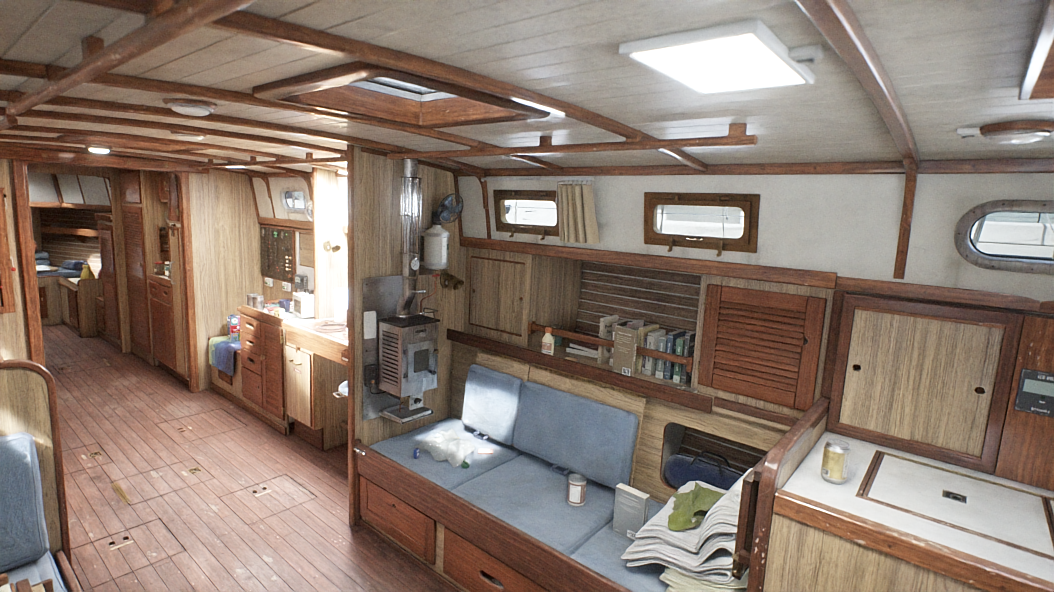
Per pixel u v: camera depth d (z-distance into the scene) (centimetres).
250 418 405.9
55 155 364.3
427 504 236.4
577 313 322.8
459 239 309.0
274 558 249.4
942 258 168.4
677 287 280.4
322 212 375.3
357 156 252.2
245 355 409.5
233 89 137.1
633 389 233.5
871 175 175.2
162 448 351.7
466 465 251.5
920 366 169.4
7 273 348.1
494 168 280.2
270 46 94.6
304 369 350.3
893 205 173.3
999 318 155.8
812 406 182.2
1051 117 115.3
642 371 252.2
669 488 231.8
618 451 227.4
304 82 118.3
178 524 271.7
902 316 171.3
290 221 437.7
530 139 195.8
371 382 269.4
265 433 381.3
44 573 164.6
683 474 233.2
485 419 276.0
